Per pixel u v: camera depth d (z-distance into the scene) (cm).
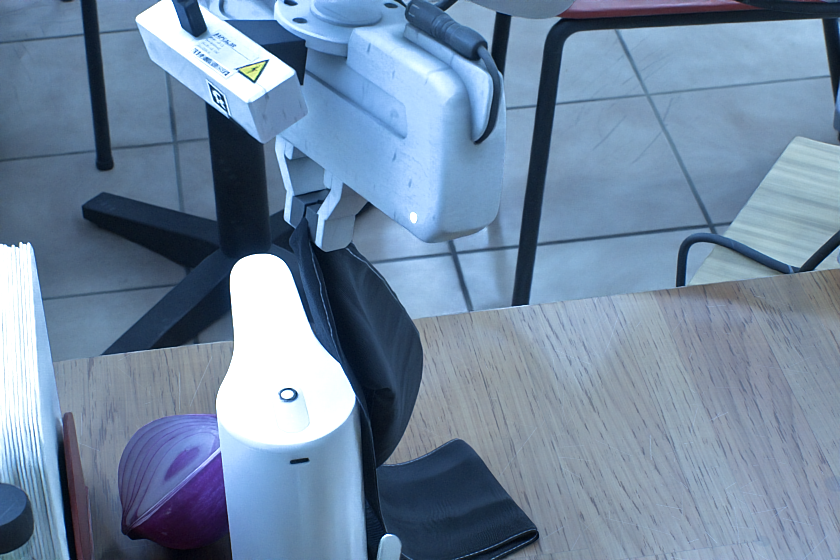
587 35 302.7
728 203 265.6
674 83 290.8
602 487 109.7
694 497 108.9
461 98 83.2
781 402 115.2
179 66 86.9
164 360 119.7
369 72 86.1
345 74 87.9
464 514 107.5
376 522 107.5
